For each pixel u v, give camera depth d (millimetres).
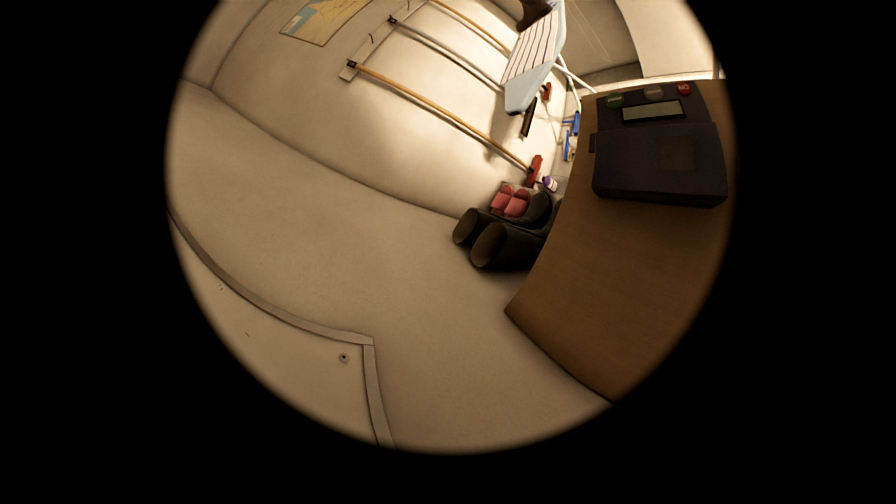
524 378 52
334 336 52
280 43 324
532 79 420
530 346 103
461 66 762
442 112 689
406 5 568
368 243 243
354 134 595
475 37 778
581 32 668
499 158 907
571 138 1050
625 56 545
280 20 263
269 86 359
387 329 96
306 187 284
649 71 372
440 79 724
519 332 133
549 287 149
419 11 620
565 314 107
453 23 711
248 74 259
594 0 348
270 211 133
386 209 474
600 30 533
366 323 91
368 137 622
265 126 386
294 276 86
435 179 763
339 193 382
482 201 885
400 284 180
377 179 654
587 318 81
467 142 814
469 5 736
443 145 764
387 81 574
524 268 417
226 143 114
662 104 59
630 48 450
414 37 640
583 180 179
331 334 52
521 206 662
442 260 310
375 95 612
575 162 201
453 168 795
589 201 159
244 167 139
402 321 115
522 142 978
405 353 74
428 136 730
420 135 715
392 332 94
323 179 402
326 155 550
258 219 101
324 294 94
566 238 168
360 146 611
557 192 1011
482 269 332
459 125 788
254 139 255
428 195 755
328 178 437
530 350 96
